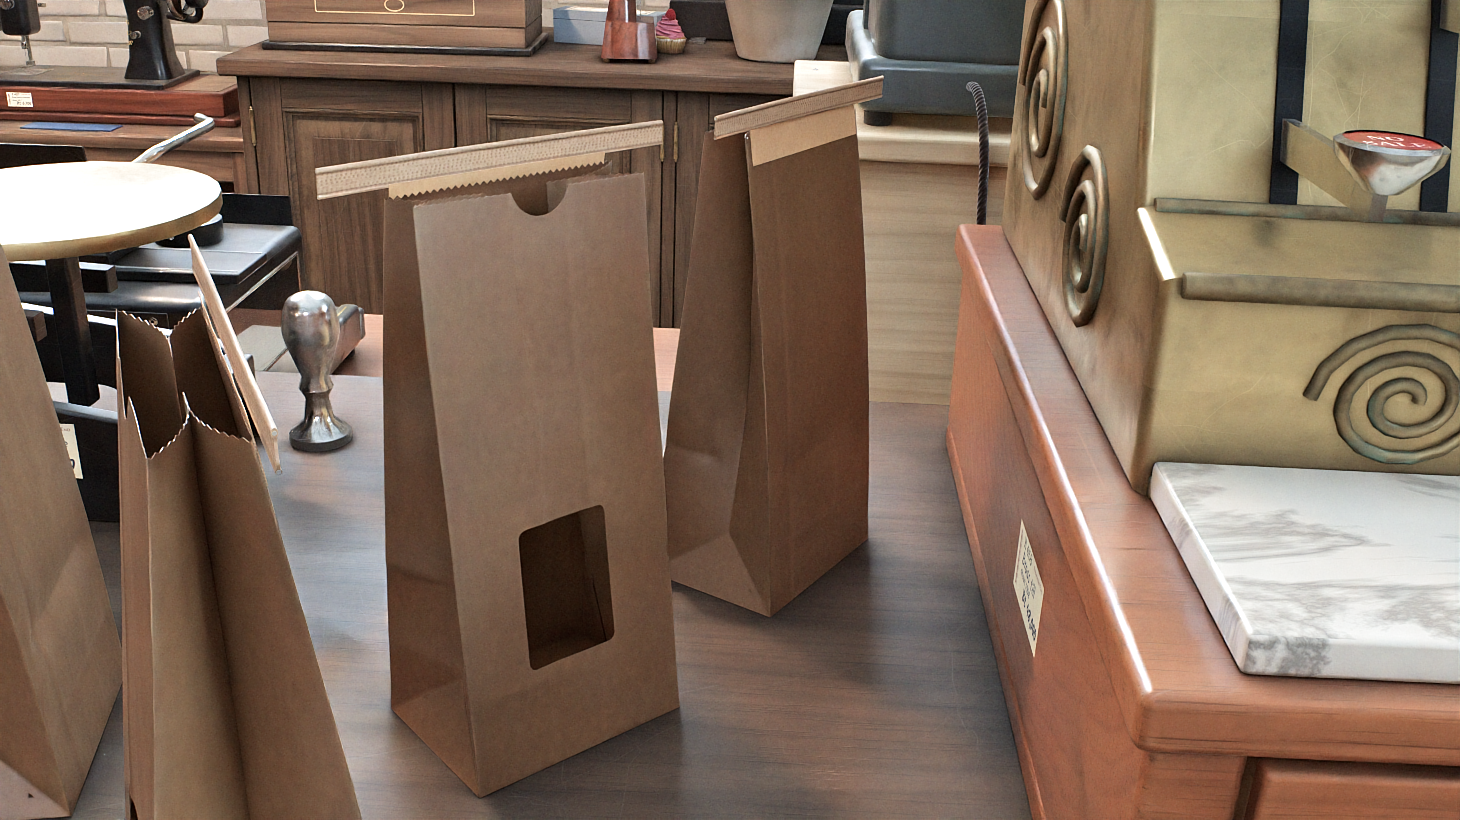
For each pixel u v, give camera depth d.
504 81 2.312
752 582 0.566
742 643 0.541
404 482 0.447
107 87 2.566
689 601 0.570
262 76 2.334
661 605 0.484
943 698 0.510
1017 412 0.483
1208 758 0.317
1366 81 0.403
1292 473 0.390
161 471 0.239
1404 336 0.375
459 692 0.470
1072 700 0.396
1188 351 0.383
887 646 0.542
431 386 0.407
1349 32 0.402
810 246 0.539
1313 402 0.387
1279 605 0.321
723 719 0.494
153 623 0.246
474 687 0.438
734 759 0.473
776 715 0.498
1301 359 0.382
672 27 2.490
